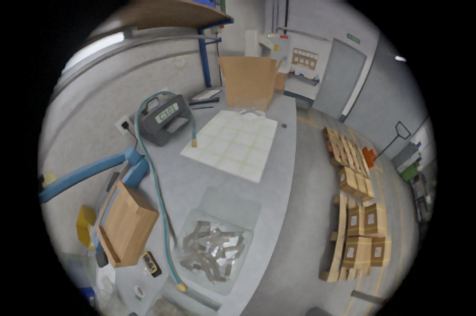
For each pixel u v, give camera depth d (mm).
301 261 667
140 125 289
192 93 698
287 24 736
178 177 295
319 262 618
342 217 727
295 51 1248
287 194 259
